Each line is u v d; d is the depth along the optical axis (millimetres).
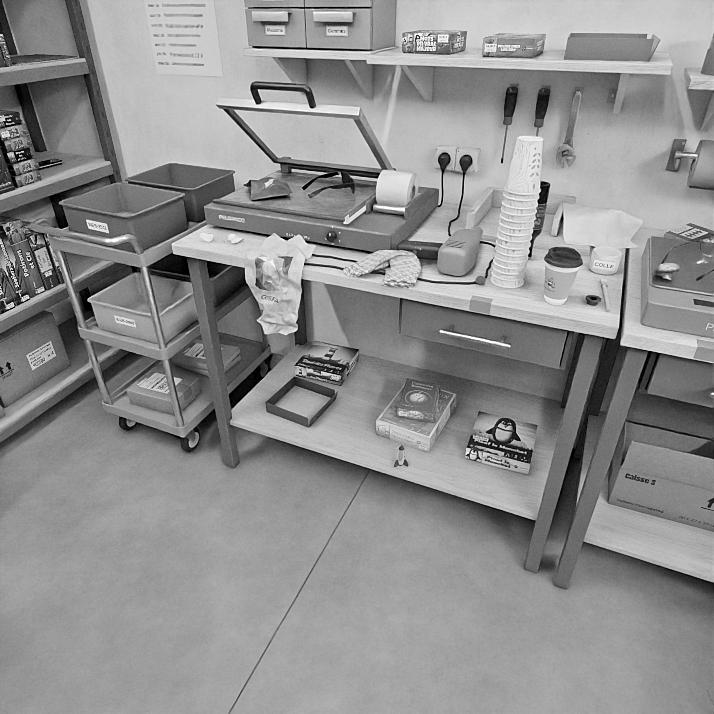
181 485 2008
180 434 2027
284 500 1944
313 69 1824
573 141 1615
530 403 2036
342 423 1952
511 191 1209
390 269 1388
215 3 1847
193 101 2072
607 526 1566
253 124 2017
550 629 1542
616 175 1614
